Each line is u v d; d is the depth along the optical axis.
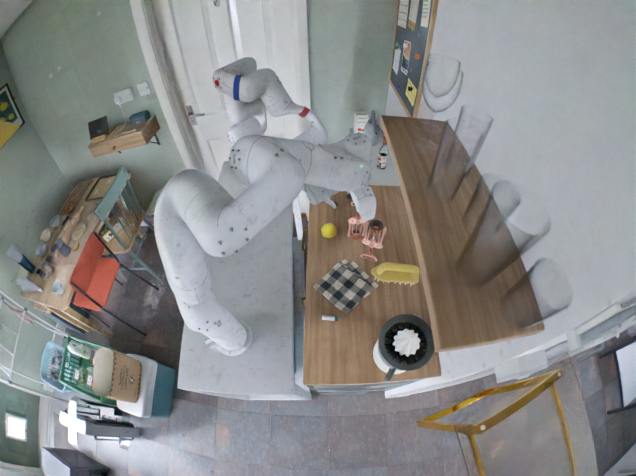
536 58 0.262
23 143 0.966
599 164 0.196
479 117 0.483
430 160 0.526
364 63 1.150
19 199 1.022
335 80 1.235
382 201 1.085
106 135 1.203
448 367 0.645
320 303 0.824
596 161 0.201
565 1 0.144
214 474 1.061
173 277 0.414
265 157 0.362
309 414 1.337
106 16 0.685
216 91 1.315
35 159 1.144
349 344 0.746
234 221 0.337
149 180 1.743
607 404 1.027
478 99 0.472
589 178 0.218
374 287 0.853
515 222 0.399
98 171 1.589
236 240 0.358
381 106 1.360
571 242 0.262
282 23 1.017
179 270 0.399
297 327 1.519
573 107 0.220
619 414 0.912
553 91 0.250
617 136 0.156
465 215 0.434
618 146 0.158
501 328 0.311
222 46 1.087
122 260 1.948
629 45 0.082
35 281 0.963
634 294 0.173
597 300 0.205
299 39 1.027
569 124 0.237
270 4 0.927
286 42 1.108
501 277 0.359
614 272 0.180
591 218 0.221
